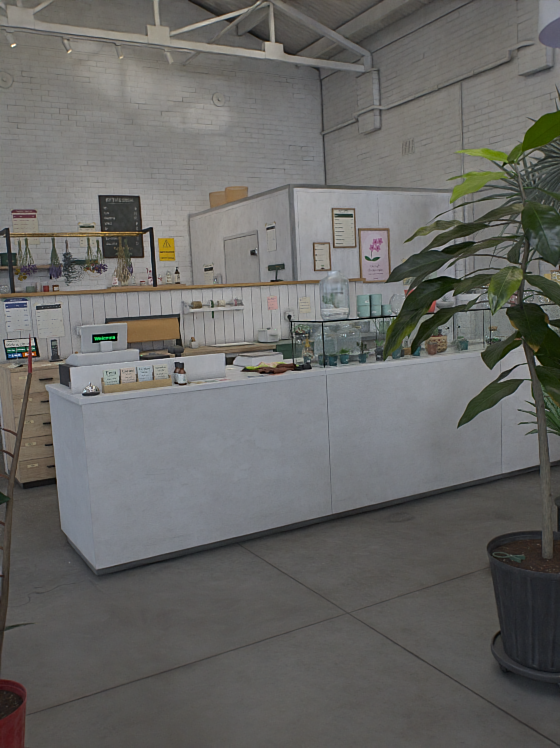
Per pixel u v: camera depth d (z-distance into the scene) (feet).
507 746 6.693
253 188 32.936
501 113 24.924
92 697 7.912
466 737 6.864
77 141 28.842
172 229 31.148
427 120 28.194
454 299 27.820
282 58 28.614
